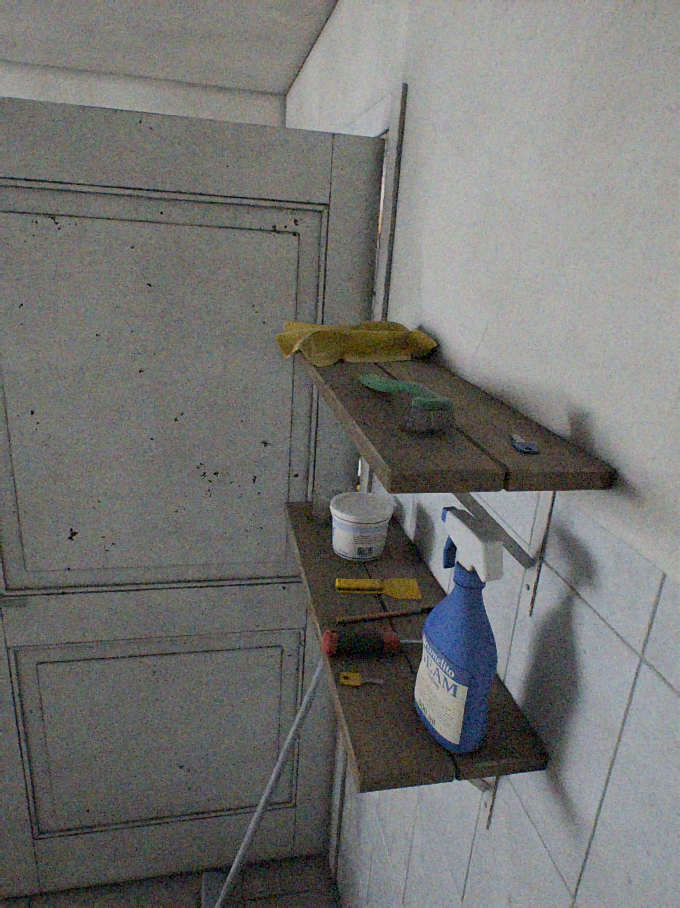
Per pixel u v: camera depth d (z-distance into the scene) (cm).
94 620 148.8
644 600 52.4
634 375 53.6
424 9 105.8
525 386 72.2
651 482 51.5
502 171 77.7
